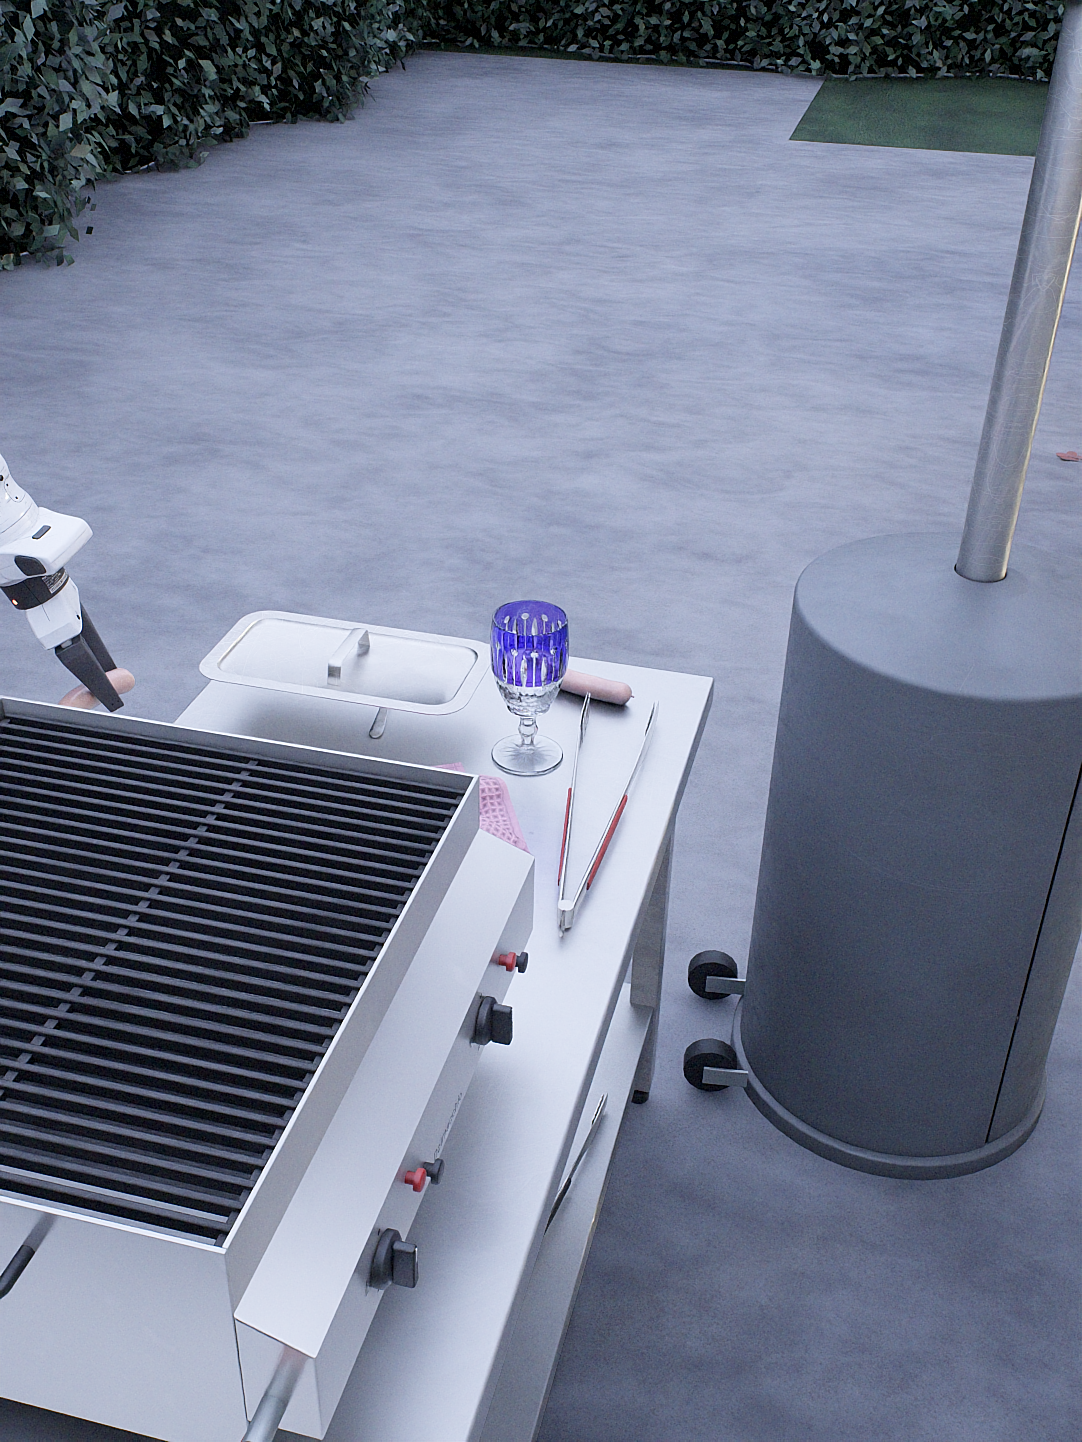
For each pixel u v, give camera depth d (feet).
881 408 15.578
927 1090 6.718
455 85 31.108
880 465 14.275
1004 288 19.354
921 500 13.595
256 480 13.710
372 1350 3.506
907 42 32.054
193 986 3.445
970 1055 6.617
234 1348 2.932
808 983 6.729
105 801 4.053
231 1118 3.129
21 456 14.050
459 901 3.969
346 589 11.921
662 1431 5.892
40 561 4.644
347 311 18.056
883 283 19.458
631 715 5.898
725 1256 6.586
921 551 6.481
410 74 32.087
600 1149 6.232
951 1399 6.040
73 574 12.034
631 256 20.400
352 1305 3.081
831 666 5.979
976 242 21.261
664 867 6.526
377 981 3.473
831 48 31.891
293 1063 3.247
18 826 3.950
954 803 5.904
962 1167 6.964
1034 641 5.853
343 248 20.418
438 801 4.094
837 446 14.664
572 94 30.539
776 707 10.498
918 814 5.978
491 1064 4.283
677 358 16.798
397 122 27.743
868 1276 6.518
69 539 4.687
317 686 5.649
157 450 14.255
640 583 12.078
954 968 6.336
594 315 18.140
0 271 19.082
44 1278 2.975
